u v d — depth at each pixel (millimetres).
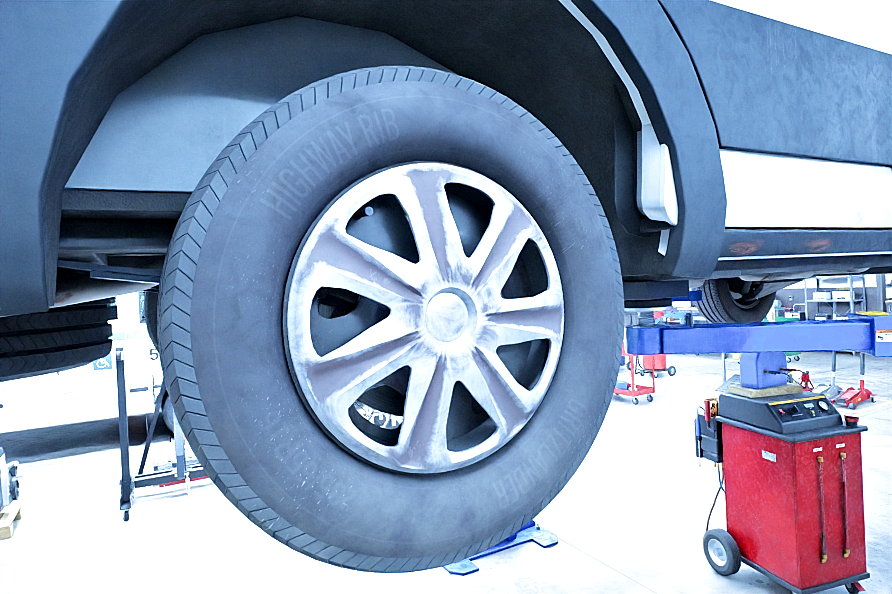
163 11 773
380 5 1040
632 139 1031
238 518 4716
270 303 677
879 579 3313
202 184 657
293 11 1037
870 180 1282
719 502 4528
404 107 753
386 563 748
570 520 4339
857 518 3127
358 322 767
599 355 913
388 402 852
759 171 1085
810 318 12548
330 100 714
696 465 5417
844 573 3099
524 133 849
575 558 3748
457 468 808
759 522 3253
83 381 6879
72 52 540
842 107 1197
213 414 643
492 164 836
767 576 3206
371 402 839
